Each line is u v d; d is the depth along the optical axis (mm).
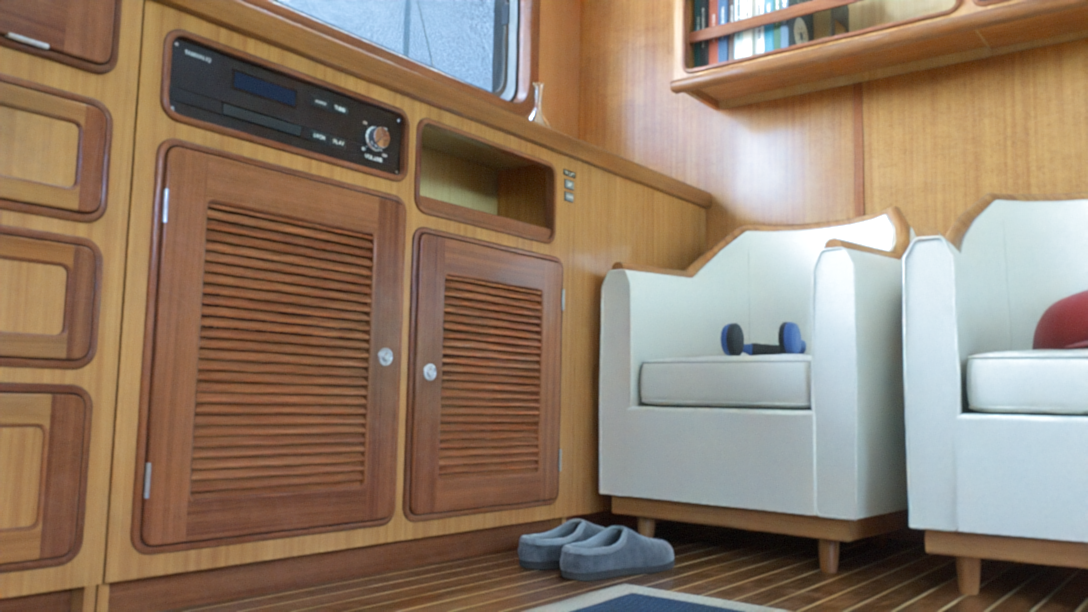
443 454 1672
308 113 1480
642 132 2706
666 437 1891
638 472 1930
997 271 1875
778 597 1468
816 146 2369
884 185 2252
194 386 1282
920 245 1572
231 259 1345
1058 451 1427
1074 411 1446
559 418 1957
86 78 1193
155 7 1274
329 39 1494
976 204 1919
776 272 2288
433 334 1661
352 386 1527
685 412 1866
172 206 1268
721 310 2257
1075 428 1419
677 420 1877
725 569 1709
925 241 1568
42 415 1119
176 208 1273
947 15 1966
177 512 1253
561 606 1350
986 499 1472
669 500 1901
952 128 2166
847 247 1704
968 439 1494
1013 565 1818
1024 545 1460
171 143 1276
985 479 1476
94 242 1187
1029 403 1472
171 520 1245
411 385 1618
